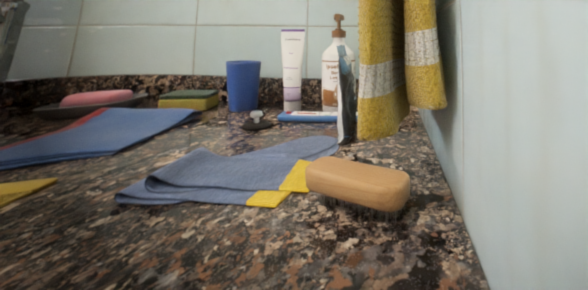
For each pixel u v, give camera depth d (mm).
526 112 109
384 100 242
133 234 186
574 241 76
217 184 230
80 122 408
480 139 167
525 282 104
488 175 150
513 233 115
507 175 124
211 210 206
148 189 224
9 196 244
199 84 592
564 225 80
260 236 179
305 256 162
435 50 232
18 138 391
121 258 169
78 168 286
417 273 150
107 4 621
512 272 115
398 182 199
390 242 175
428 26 233
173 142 342
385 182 199
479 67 174
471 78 192
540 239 93
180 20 624
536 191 97
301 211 208
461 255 162
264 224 191
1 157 315
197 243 174
